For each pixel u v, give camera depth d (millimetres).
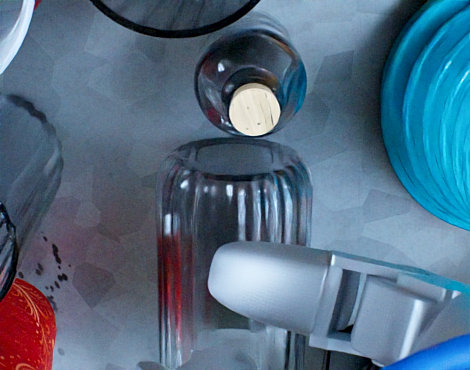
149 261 360
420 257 362
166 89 331
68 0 315
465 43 275
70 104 332
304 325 203
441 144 276
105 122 335
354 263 202
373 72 329
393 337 184
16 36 215
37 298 354
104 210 351
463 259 363
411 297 182
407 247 360
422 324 179
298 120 337
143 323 373
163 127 337
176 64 327
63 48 323
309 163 344
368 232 357
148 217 352
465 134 259
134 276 363
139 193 348
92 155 341
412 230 357
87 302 368
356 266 202
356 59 327
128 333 375
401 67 302
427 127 287
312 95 333
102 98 331
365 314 195
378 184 348
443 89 280
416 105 296
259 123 232
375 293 193
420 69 292
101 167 343
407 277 192
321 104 334
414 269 211
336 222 355
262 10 319
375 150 342
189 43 323
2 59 218
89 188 347
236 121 232
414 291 189
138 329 374
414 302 181
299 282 203
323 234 357
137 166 343
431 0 311
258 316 207
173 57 326
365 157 343
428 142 289
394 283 197
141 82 329
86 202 349
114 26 320
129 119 335
